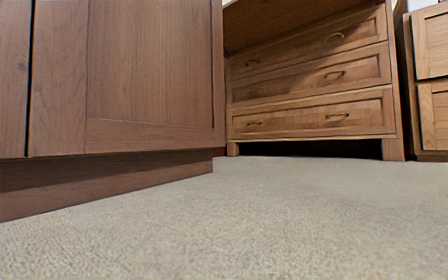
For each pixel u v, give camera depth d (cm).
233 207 25.8
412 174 46.1
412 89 70.8
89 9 27.6
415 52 69.3
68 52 24.6
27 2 21.6
